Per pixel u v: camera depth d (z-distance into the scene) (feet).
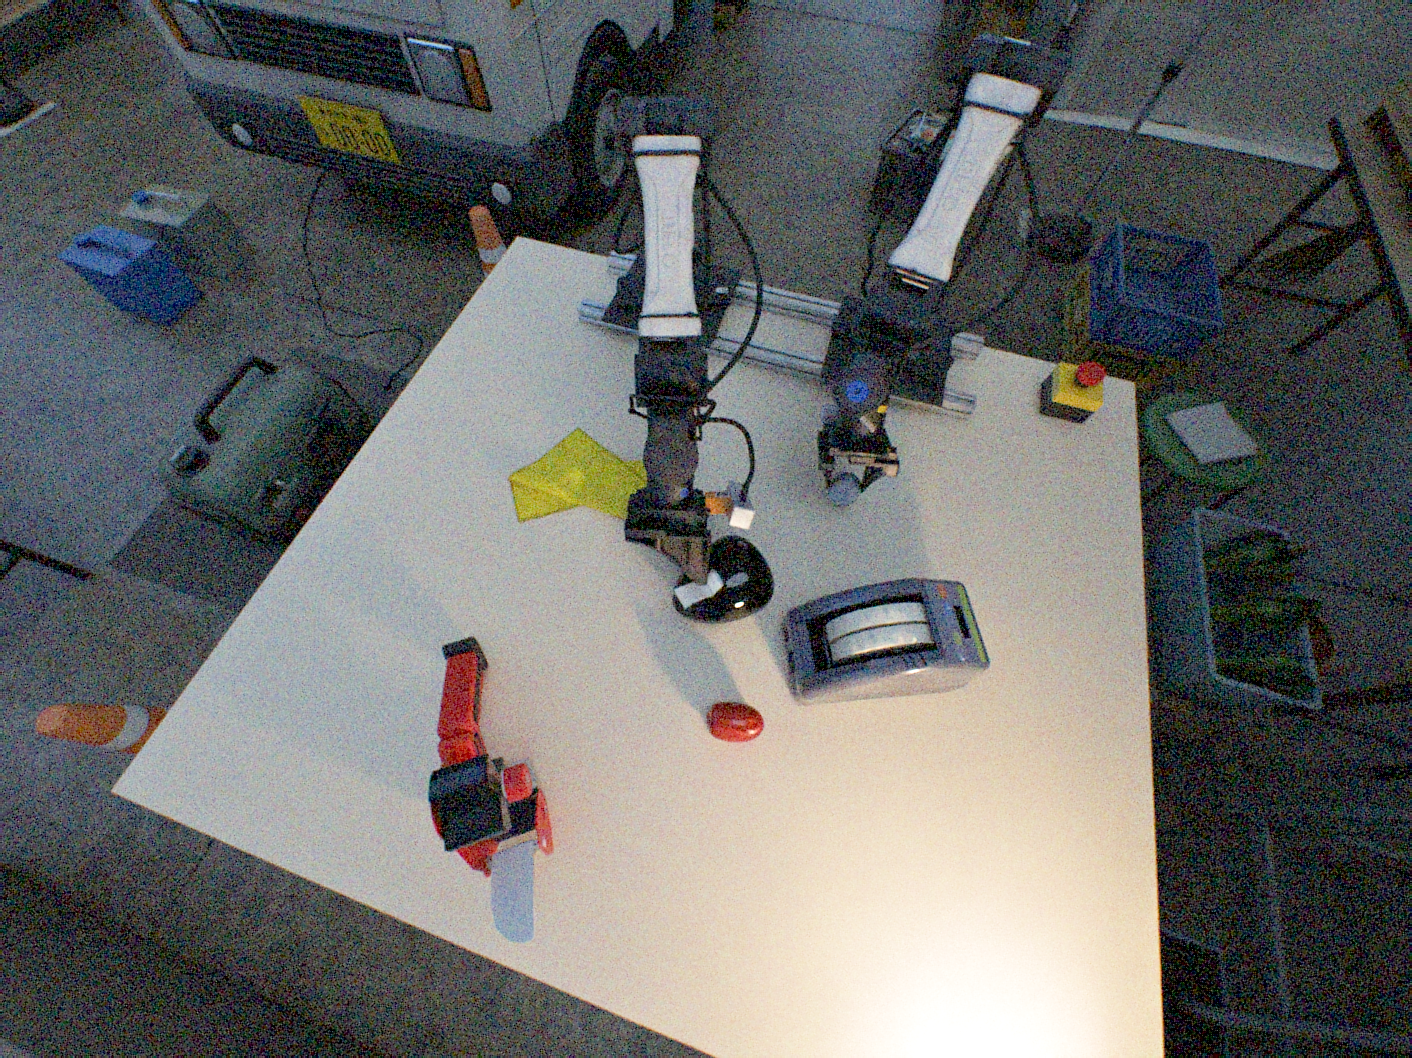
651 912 1.908
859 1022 1.778
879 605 2.063
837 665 2.124
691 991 1.811
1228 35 8.222
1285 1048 3.548
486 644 2.329
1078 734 2.187
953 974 1.837
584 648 2.326
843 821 2.041
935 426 2.873
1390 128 4.966
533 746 2.149
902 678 1.891
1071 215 7.492
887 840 2.014
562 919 1.896
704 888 1.942
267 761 2.114
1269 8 7.829
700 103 1.688
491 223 5.766
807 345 3.124
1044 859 1.991
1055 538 2.583
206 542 5.563
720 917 1.903
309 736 2.156
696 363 1.869
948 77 9.712
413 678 2.262
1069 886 1.953
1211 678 3.601
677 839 2.009
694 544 2.118
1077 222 7.780
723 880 1.953
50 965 3.443
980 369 3.055
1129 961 1.856
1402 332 4.010
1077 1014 1.791
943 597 1.969
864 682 1.917
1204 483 4.400
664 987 1.815
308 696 2.225
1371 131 5.106
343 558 2.502
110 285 6.481
